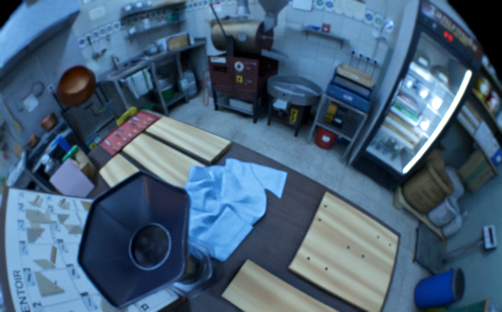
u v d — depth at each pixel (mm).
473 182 530
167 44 1605
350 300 278
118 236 147
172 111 2254
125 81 1439
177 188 134
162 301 270
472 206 582
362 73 1029
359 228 361
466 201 703
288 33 1260
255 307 293
